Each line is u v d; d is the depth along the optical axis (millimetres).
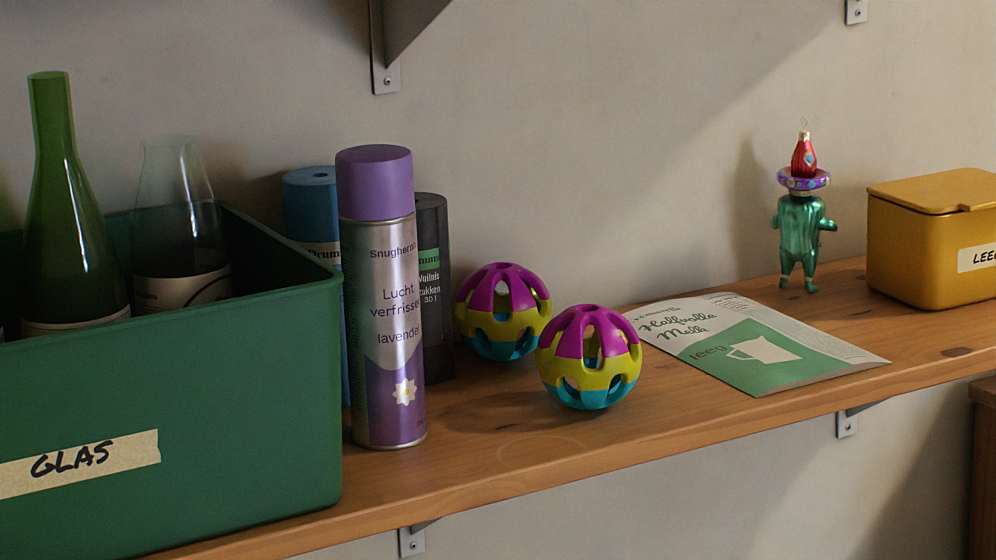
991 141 1889
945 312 1666
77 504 1218
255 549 1279
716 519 1838
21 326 1348
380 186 1350
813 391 1497
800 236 1705
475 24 1567
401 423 1408
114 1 1411
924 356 1563
